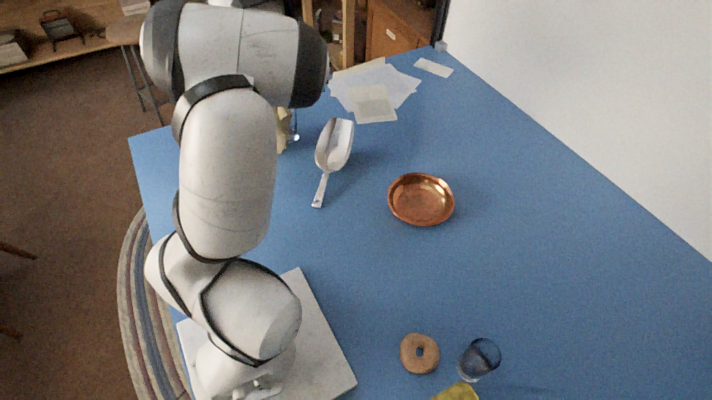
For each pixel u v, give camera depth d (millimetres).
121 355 1576
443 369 799
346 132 1160
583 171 1160
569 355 816
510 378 787
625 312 877
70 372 1529
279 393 747
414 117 1315
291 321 485
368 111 1331
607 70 1021
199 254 438
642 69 941
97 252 1887
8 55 2515
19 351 1577
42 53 2647
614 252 980
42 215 2028
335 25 2725
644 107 971
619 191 1111
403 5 2010
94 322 1663
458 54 1529
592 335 844
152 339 1612
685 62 853
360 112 1329
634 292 909
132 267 1827
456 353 819
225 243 426
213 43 390
